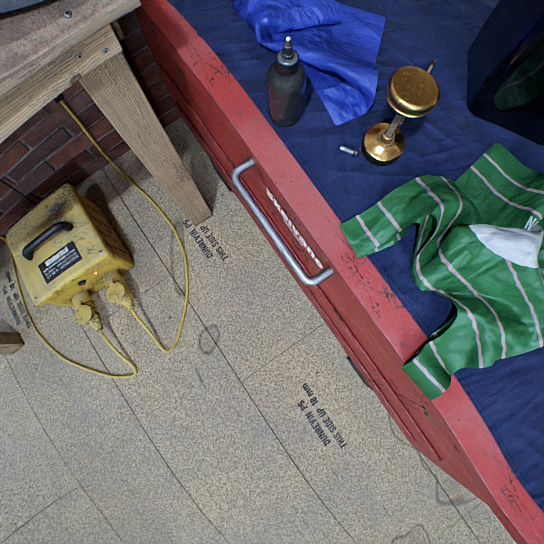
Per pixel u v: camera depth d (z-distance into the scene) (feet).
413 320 1.565
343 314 2.329
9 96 1.184
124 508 3.411
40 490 3.417
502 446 1.474
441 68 1.750
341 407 3.583
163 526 3.388
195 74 1.743
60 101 2.728
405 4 1.822
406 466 3.494
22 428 3.520
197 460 3.506
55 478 3.441
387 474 3.483
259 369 3.649
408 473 3.482
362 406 3.585
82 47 1.225
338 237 1.619
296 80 1.399
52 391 3.594
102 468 3.479
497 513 1.541
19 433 3.509
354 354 2.939
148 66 3.123
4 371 3.614
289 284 3.766
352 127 1.695
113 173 3.947
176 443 3.530
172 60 2.245
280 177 1.661
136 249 3.819
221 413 3.574
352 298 1.659
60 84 1.317
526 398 1.506
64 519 3.373
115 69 1.545
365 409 3.581
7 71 1.070
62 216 3.120
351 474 3.486
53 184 3.661
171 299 3.741
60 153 3.335
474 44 1.649
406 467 3.492
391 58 1.755
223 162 2.990
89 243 3.084
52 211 3.128
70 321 3.705
